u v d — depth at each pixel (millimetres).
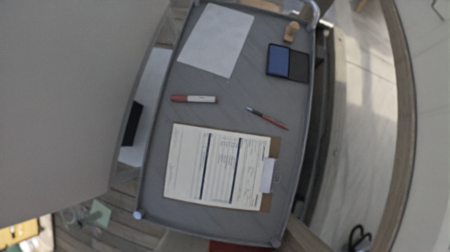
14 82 176
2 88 151
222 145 518
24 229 889
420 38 165
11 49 149
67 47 287
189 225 491
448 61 111
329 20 1538
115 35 443
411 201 157
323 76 1471
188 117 532
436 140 136
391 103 1435
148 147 507
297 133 530
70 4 244
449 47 103
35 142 251
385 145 1377
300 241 414
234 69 553
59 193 333
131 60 575
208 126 530
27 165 229
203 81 547
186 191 500
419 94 178
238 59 557
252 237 488
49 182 298
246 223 494
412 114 186
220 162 512
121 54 506
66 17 250
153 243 1253
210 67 551
